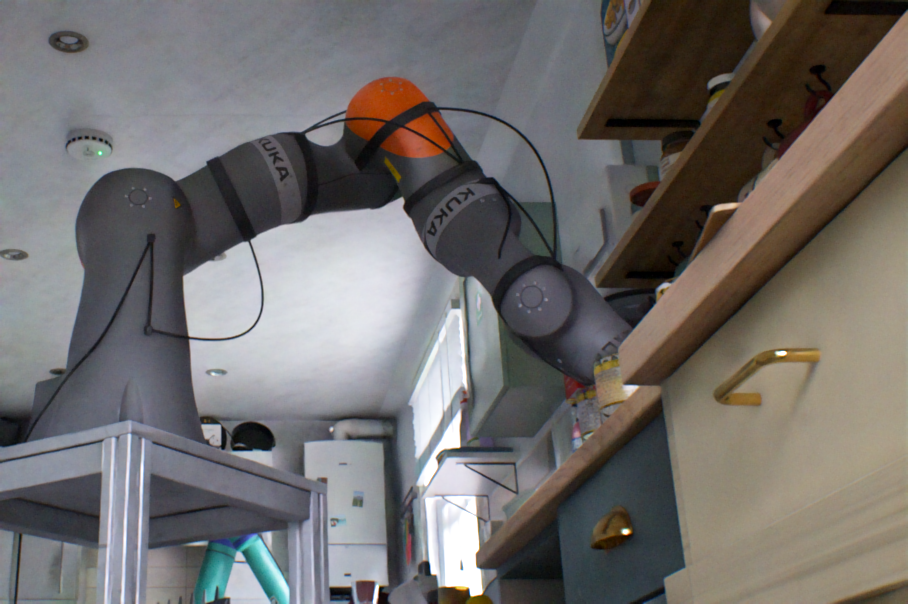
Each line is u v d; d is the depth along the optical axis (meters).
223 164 1.863
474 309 3.493
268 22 3.281
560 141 3.257
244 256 4.694
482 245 1.734
